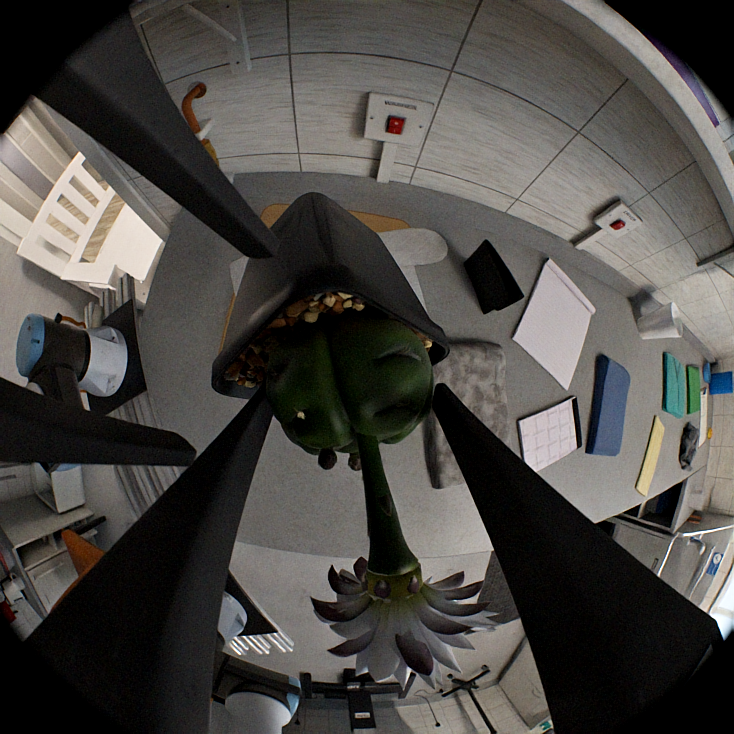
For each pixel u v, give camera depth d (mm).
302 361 71
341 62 165
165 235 541
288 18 82
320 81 196
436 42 122
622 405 464
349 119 269
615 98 89
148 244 816
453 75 170
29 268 360
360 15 89
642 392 508
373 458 73
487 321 454
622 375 460
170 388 379
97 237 1174
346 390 70
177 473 358
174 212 459
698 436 506
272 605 1131
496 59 125
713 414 645
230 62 128
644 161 154
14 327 342
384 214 452
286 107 238
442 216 459
